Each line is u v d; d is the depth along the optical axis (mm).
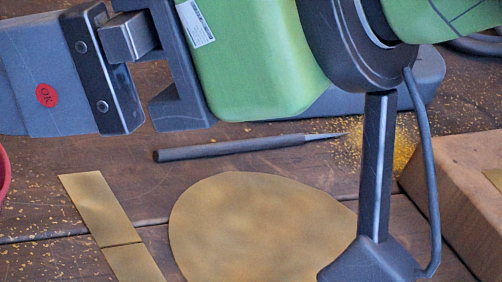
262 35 355
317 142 799
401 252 414
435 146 767
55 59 378
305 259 705
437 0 357
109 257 653
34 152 698
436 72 855
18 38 381
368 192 399
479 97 914
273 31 355
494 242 728
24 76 387
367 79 372
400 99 846
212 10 358
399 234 754
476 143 786
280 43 356
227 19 358
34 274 626
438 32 369
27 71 385
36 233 650
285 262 697
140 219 685
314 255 710
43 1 815
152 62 805
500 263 726
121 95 376
